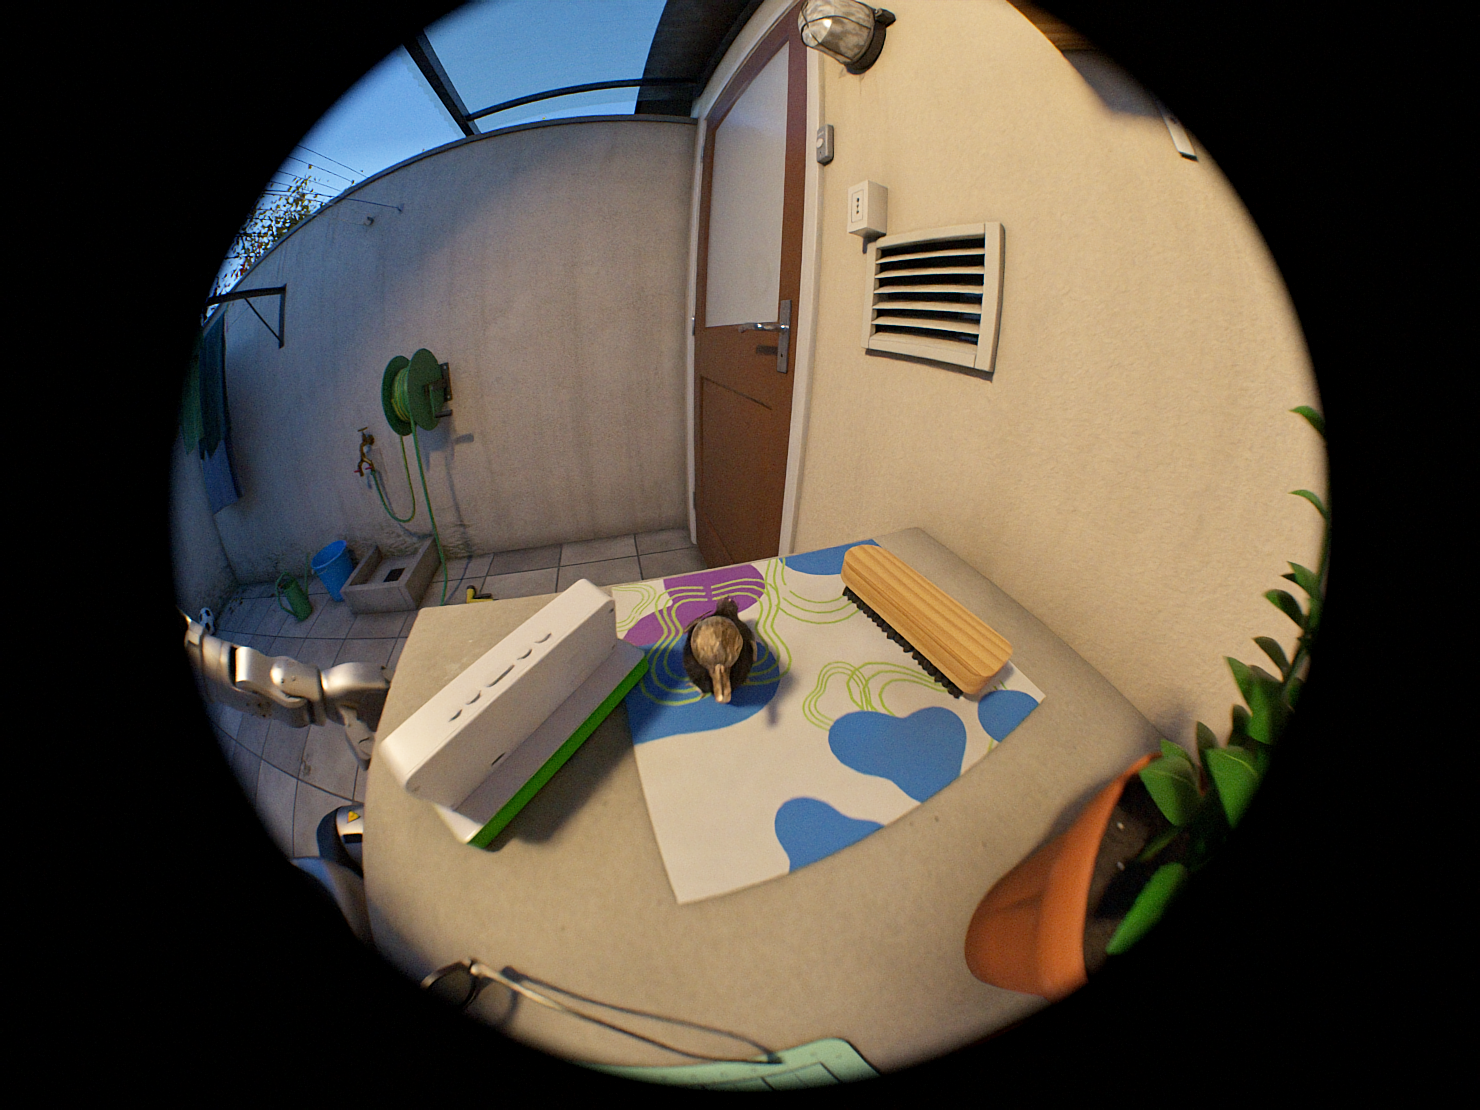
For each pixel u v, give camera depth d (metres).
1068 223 0.144
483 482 1.431
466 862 0.072
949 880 0.086
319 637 0.739
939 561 0.339
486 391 1.266
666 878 0.098
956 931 0.057
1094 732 0.137
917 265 0.403
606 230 1.148
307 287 0.468
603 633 0.180
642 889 0.091
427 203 0.692
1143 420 0.145
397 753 0.068
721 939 0.071
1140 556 0.158
